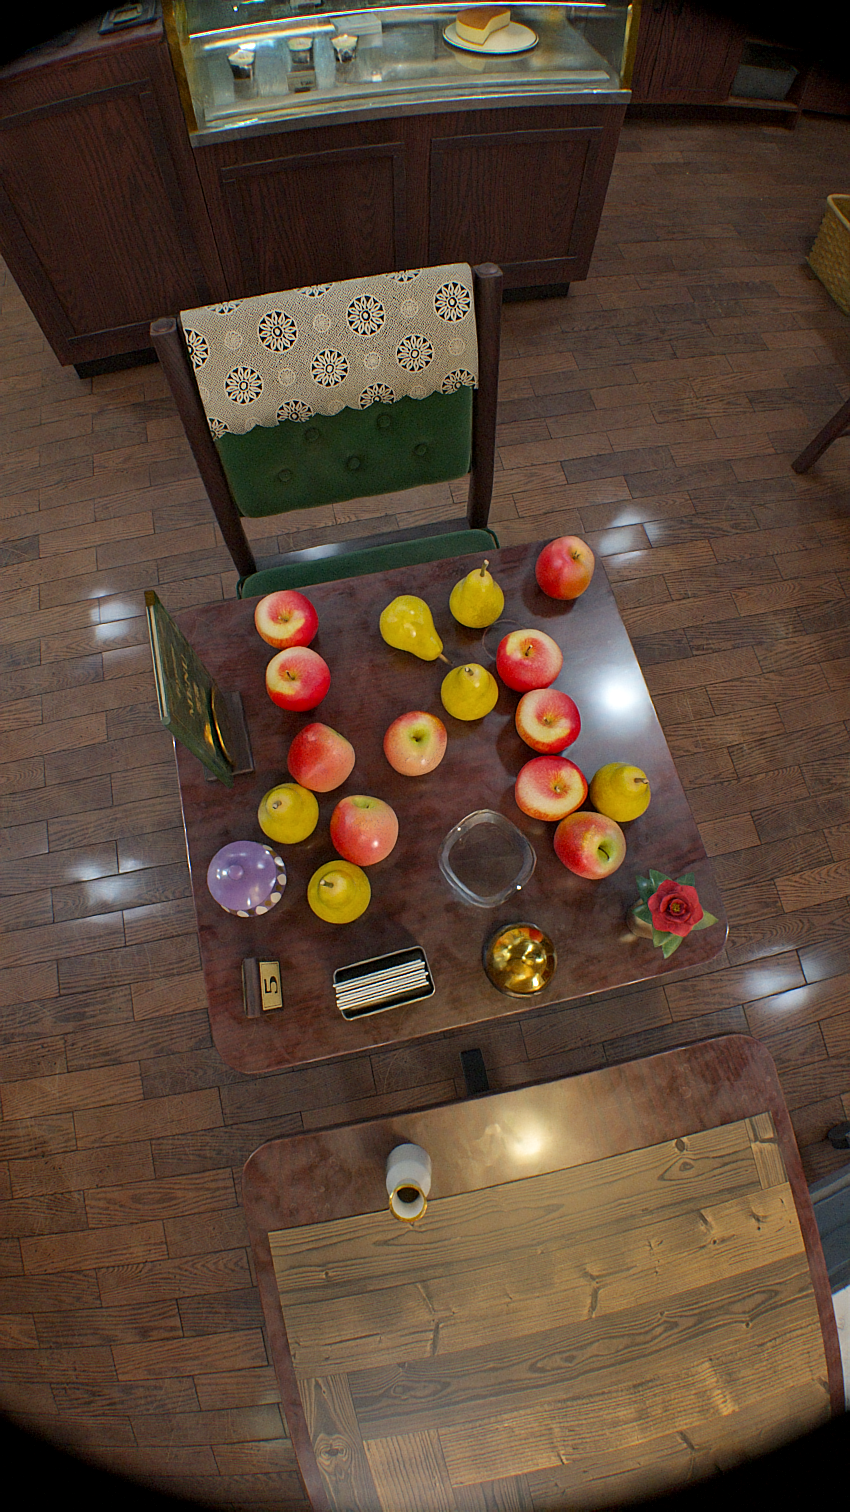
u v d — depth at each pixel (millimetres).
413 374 962
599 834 730
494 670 875
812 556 1675
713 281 1995
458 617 860
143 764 1501
